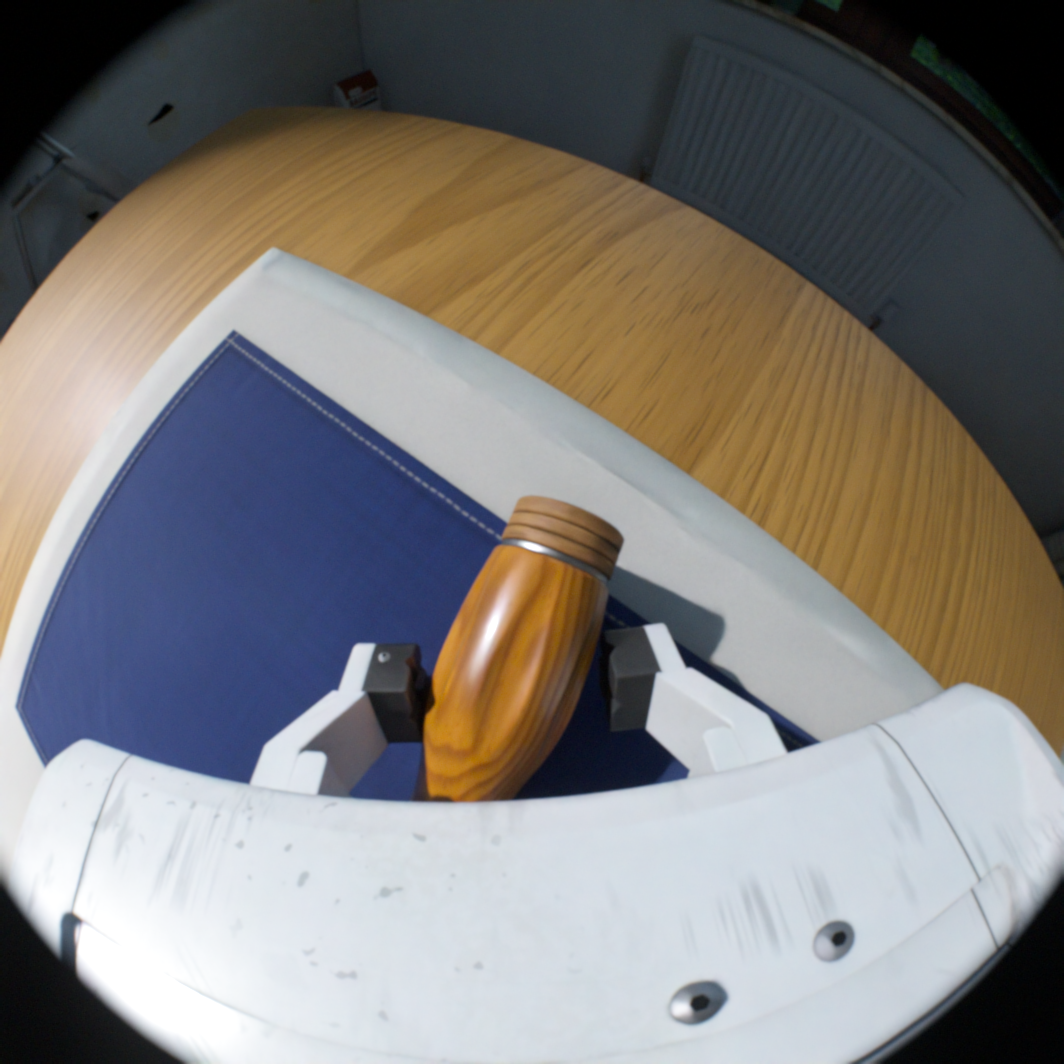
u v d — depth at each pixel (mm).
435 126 192
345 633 112
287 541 117
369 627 113
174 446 123
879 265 837
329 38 835
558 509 92
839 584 129
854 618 125
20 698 88
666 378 144
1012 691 120
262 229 160
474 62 976
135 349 139
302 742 70
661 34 633
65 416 128
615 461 133
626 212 171
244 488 121
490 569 95
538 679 83
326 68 981
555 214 166
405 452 126
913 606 128
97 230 173
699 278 161
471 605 95
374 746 88
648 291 156
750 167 862
